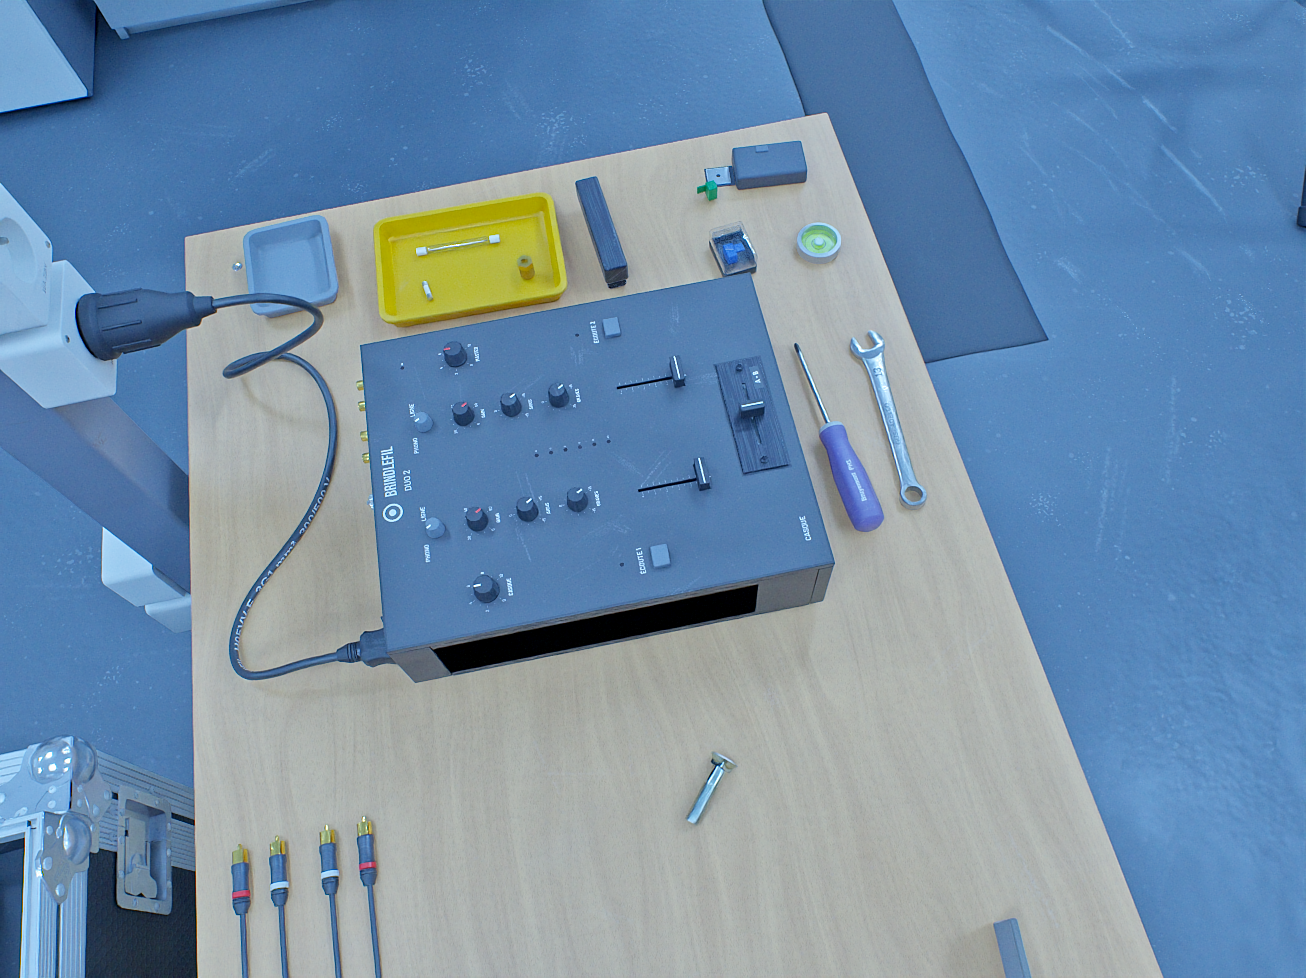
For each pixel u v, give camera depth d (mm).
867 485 829
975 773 753
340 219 1004
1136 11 2130
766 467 767
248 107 2126
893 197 1947
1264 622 1566
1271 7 2118
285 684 805
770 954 707
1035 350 1791
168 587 1022
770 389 797
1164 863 1427
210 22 2241
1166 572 1608
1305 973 1362
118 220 2011
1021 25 2128
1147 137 1985
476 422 797
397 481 778
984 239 1895
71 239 1996
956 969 698
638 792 758
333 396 917
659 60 2131
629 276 959
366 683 803
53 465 809
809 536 743
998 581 815
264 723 793
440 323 946
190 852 1036
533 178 1015
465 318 947
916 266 1876
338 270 977
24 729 1582
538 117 2078
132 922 904
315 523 864
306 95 2134
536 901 729
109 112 2138
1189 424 1716
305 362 926
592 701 788
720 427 785
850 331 922
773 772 760
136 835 952
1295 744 1488
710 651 801
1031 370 1774
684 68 2118
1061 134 1998
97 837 872
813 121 1031
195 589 843
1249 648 1550
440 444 790
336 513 867
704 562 738
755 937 712
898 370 902
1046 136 1997
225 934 729
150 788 980
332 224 1002
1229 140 1972
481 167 2028
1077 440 1713
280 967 718
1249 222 1888
